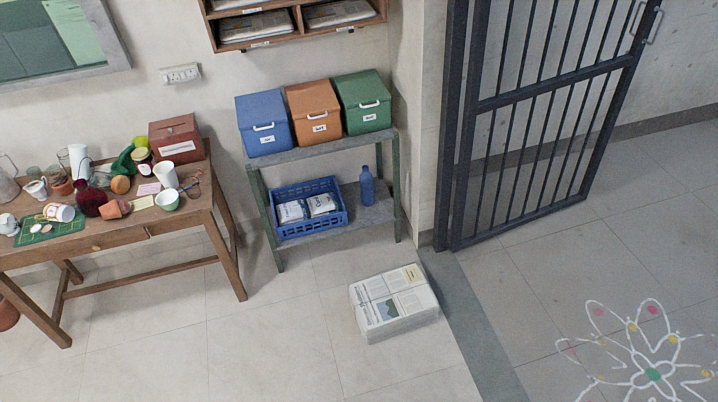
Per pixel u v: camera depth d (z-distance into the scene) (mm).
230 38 1835
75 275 2631
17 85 1898
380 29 2230
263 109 2098
